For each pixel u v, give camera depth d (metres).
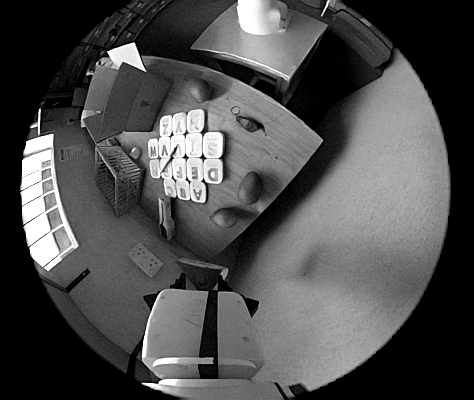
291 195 0.659
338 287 0.141
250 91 0.291
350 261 0.157
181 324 0.055
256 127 0.314
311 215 0.392
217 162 0.369
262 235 0.652
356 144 0.322
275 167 0.351
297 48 0.185
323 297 0.152
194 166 0.389
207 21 0.632
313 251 0.277
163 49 0.887
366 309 0.058
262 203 0.398
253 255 0.573
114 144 0.431
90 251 0.229
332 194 0.346
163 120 0.369
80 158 0.393
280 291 0.265
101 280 0.195
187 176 0.406
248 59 0.237
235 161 0.373
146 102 0.288
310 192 0.492
